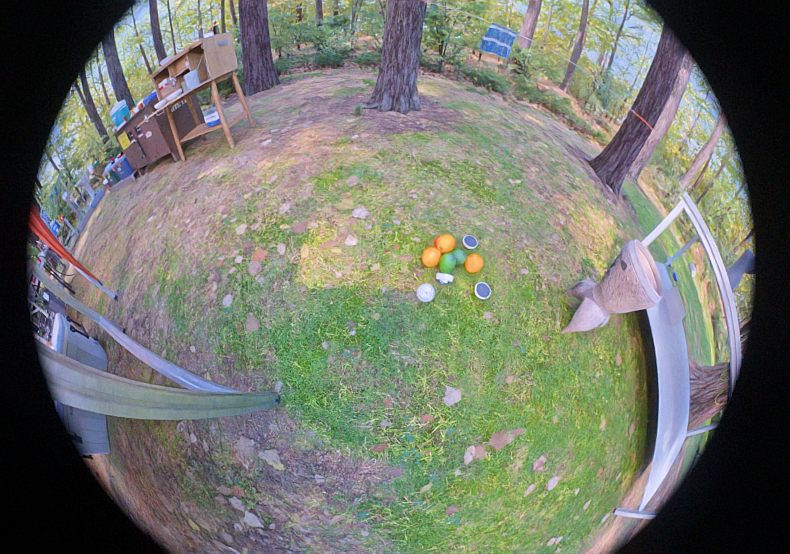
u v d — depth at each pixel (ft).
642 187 9.691
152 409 0.349
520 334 2.392
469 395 1.997
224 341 2.039
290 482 1.275
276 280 2.550
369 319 2.405
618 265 1.495
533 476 1.316
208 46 1.748
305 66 13.073
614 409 1.589
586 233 3.654
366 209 3.295
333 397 1.916
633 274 1.216
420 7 2.760
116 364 1.168
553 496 1.016
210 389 1.174
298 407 1.802
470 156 4.549
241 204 3.245
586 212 4.153
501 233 3.283
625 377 1.873
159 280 2.266
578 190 4.720
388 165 3.981
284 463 1.403
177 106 3.288
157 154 3.721
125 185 4.023
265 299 2.397
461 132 5.336
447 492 1.338
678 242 6.501
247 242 2.821
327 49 13.576
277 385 1.890
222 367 1.865
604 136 11.523
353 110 5.705
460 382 2.081
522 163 4.832
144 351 1.110
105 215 3.046
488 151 4.864
